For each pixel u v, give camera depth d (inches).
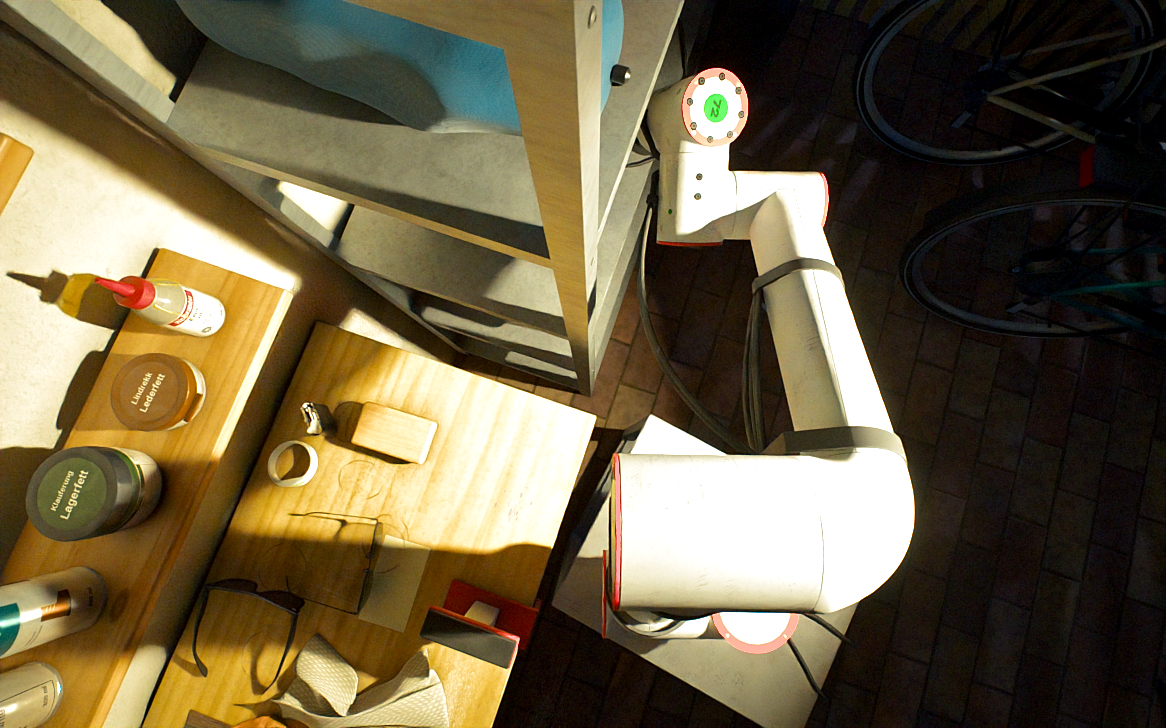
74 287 21.48
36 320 20.52
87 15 19.03
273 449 36.68
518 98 11.35
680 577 15.33
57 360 21.77
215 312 22.79
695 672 36.97
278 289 23.83
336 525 35.84
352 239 37.37
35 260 19.81
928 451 70.18
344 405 37.11
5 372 20.26
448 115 18.70
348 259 37.14
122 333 23.58
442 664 34.41
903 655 66.41
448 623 29.80
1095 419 70.70
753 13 55.91
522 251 21.55
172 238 25.23
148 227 23.72
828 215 75.49
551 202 15.87
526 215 21.69
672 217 25.96
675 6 23.14
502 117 18.61
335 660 34.44
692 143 24.81
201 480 22.58
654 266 74.55
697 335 72.93
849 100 78.26
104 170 21.12
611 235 37.24
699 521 15.43
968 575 67.71
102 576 21.96
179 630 35.10
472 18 9.60
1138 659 65.97
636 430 45.75
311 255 35.59
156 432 22.87
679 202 25.61
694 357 72.45
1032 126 77.35
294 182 22.93
